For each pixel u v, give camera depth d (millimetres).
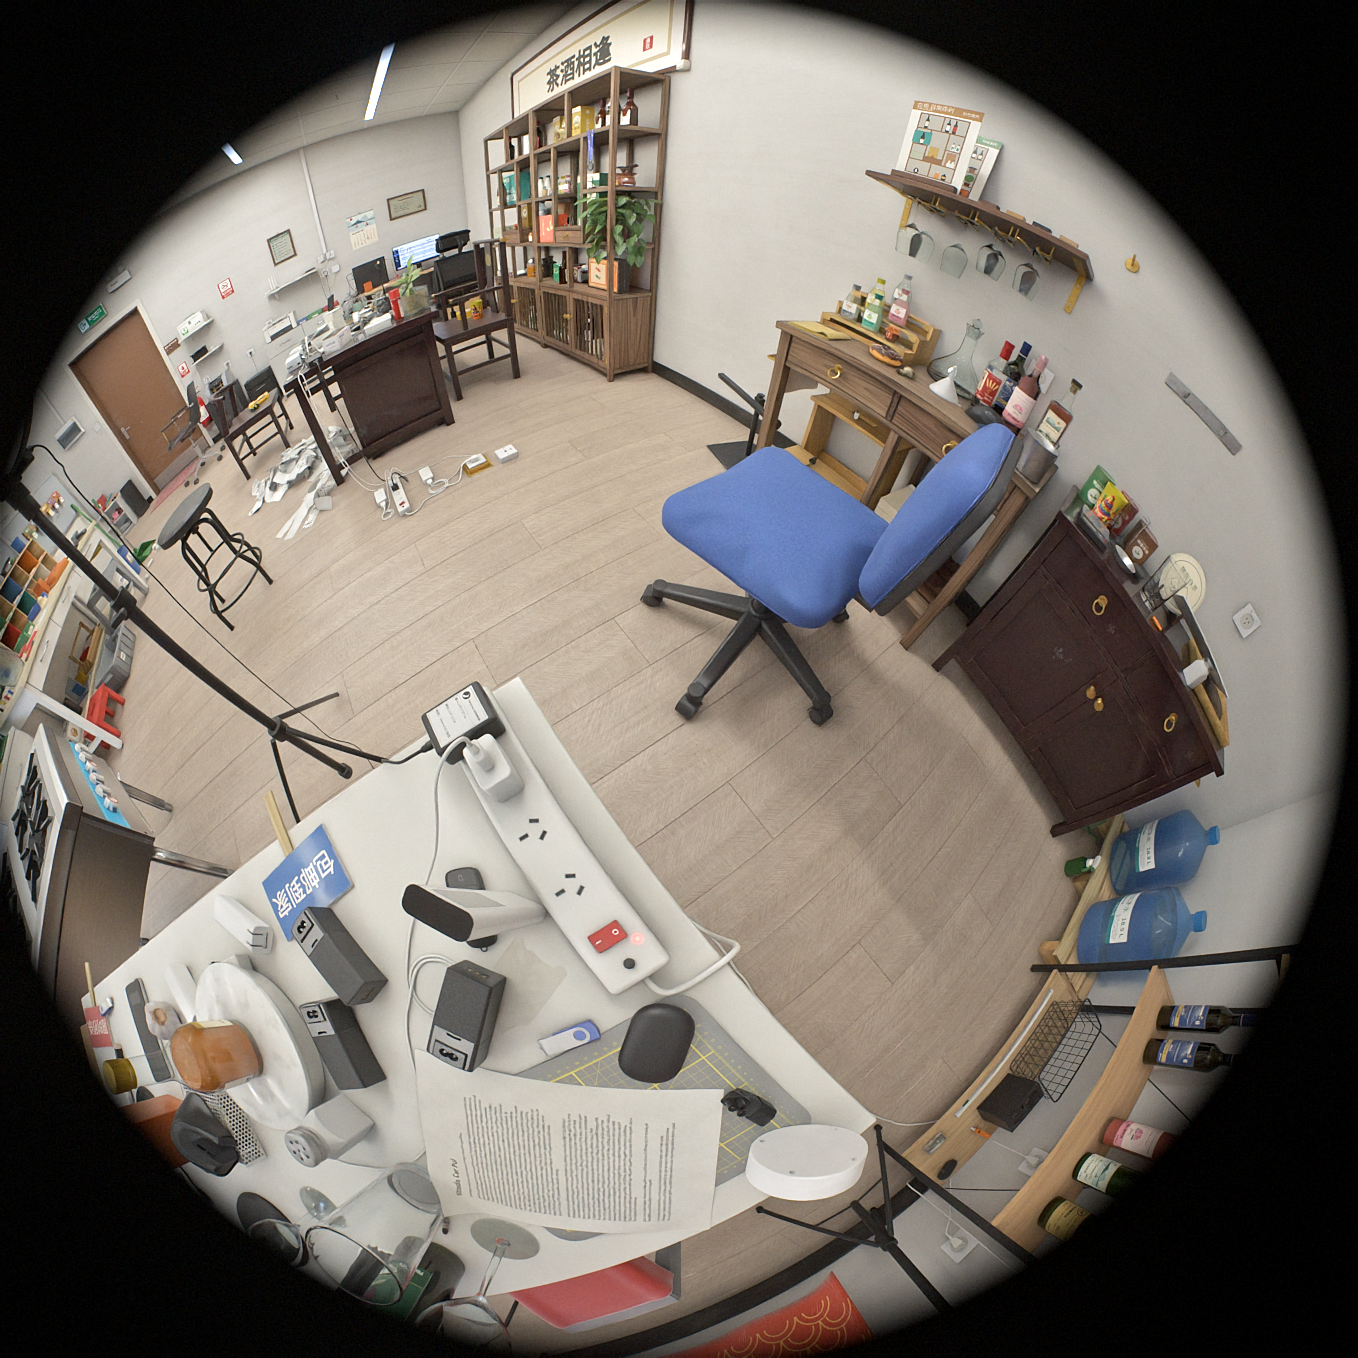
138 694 1065
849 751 1199
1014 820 1097
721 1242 429
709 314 1597
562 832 327
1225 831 452
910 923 964
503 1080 241
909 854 1059
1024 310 563
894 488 1472
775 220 945
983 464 405
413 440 1859
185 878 770
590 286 1758
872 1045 792
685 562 1478
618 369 2078
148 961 176
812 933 964
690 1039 261
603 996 295
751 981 905
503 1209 155
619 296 1638
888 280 858
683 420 1931
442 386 1685
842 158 536
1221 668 459
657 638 1335
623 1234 151
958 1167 415
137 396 1138
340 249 1786
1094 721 803
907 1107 662
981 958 887
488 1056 254
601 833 361
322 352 1186
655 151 899
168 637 360
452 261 1964
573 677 1263
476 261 1585
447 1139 194
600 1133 221
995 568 1247
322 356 1140
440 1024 233
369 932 294
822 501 889
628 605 1385
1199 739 441
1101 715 773
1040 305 506
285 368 2291
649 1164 204
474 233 2481
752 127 582
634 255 1384
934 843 1072
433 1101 216
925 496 489
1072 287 377
